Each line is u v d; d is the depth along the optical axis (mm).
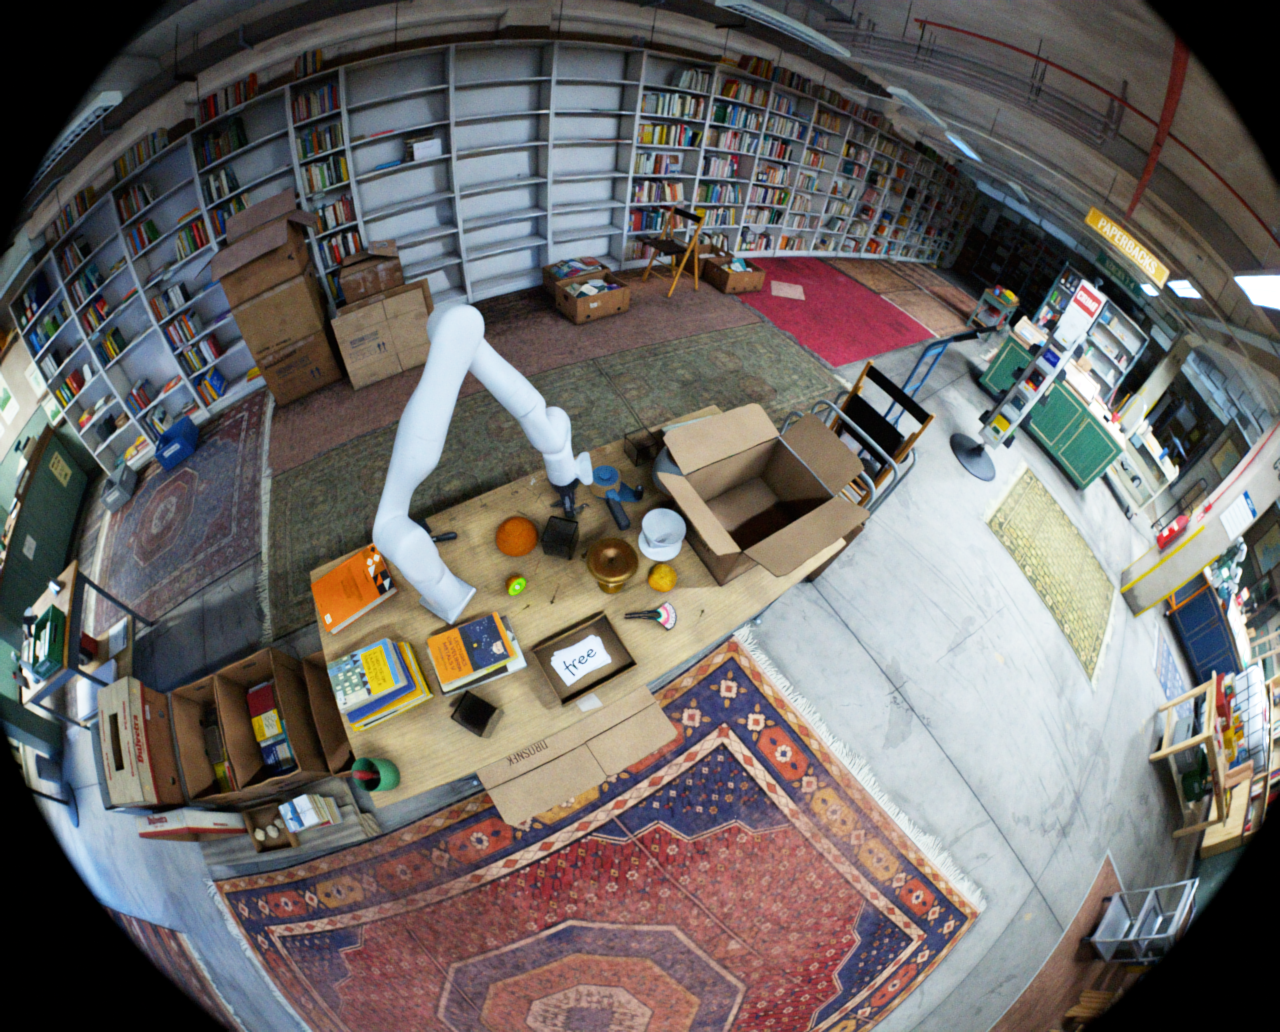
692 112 2684
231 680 907
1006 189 4906
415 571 702
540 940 785
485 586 964
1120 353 3030
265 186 1396
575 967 717
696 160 3189
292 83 847
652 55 2170
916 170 4567
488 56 1648
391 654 713
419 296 2326
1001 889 774
